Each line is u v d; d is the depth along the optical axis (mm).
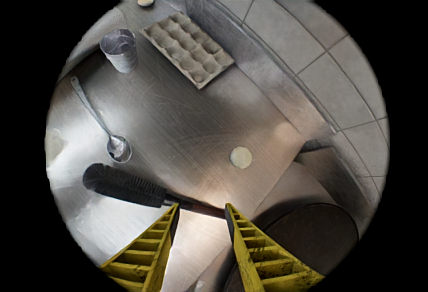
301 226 458
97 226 310
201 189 385
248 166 428
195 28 444
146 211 344
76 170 318
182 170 381
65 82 338
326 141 452
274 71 395
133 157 358
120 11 329
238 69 476
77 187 313
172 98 406
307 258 445
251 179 423
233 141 429
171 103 403
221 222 383
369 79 247
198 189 383
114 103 366
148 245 88
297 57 337
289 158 466
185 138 397
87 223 304
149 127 379
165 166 373
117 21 333
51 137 310
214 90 442
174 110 402
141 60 402
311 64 325
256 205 414
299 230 454
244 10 335
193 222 366
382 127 284
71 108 335
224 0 346
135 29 413
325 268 457
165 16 446
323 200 566
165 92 404
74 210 301
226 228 383
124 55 316
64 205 295
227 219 136
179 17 443
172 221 115
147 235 98
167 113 396
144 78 396
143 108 383
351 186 451
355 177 427
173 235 113
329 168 477
